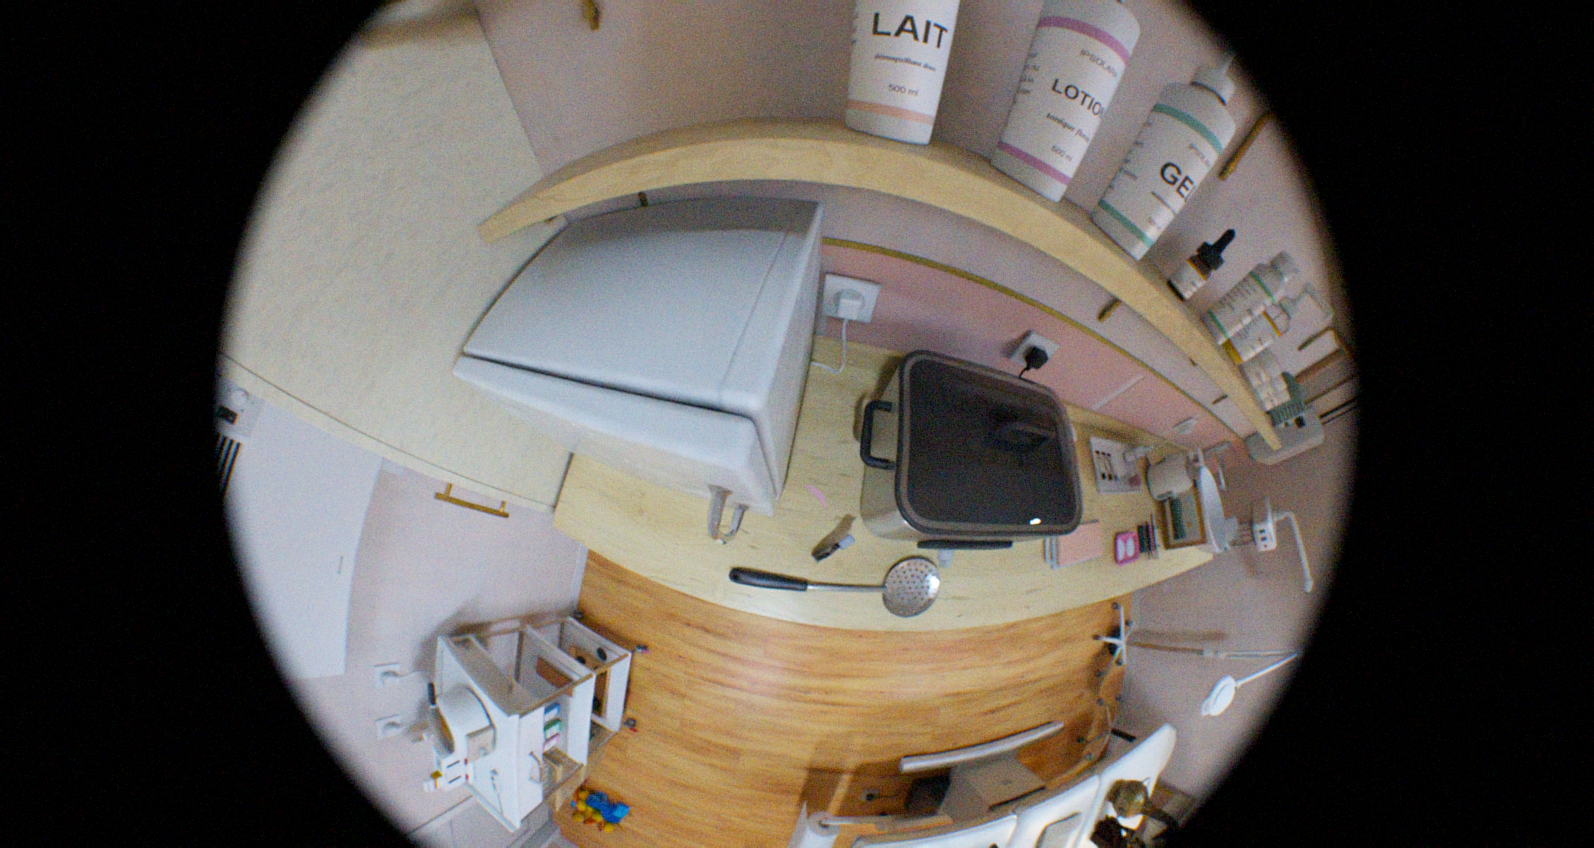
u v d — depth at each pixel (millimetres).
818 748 654
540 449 392
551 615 769
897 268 351
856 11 51
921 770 479
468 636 284
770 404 162
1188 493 244
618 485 451
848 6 71
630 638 913
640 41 97
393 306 91
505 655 449
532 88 104
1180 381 226
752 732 705
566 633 773
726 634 969
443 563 333
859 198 272
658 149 115
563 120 163
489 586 488
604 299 188
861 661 894
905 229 293
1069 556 331
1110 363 314
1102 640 643
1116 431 455
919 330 447
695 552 404
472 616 377
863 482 458
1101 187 119
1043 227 97
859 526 424
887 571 386
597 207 308
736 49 120
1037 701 584
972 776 370
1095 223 112
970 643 869
